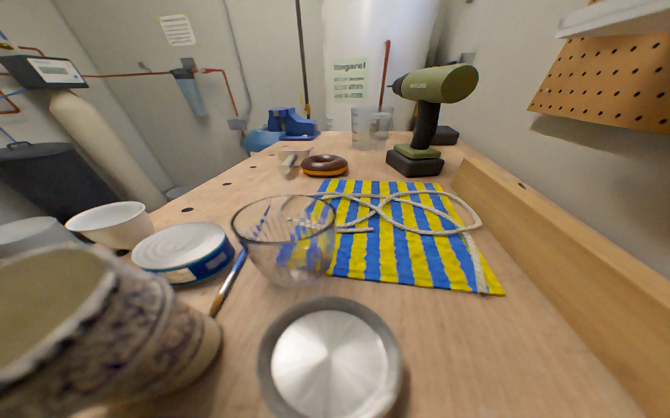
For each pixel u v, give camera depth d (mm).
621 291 138
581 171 306
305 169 457
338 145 712
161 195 1941
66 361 70
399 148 463
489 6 646
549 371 143
